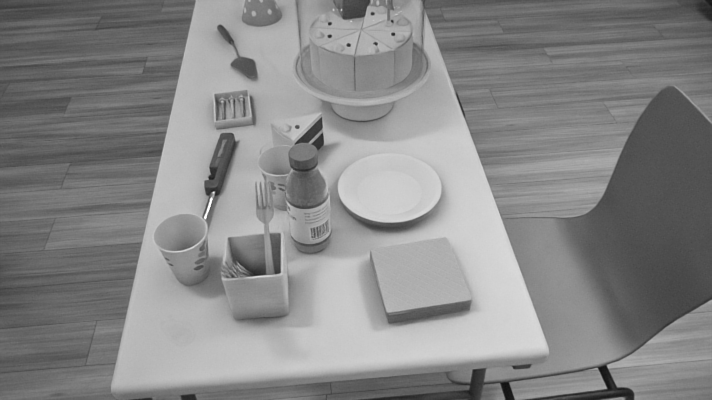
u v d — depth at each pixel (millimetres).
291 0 1663
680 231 1149
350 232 1034
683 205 1147
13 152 2416
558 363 1160
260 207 900
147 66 2857
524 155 2324
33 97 2694
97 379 1681
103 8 3299
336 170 1150
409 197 1077
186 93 1350
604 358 1165
